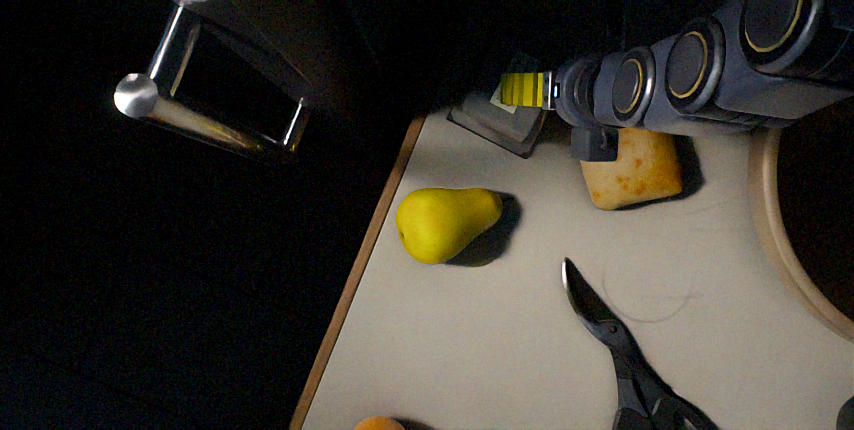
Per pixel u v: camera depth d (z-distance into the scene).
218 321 1.614
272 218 1.618
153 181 1.635
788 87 0.294
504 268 0.675
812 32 0.265
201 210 1.627
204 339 1.613
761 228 0.558
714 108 0.329
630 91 0.383
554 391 0.668
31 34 1.665
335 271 1.605
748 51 0.296
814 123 0.644
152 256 1.629
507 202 0.678
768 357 0.660
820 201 0.655
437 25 1.035
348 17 0.553
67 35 1.199
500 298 0.674
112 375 1.620
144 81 0.361
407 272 0.679
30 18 1.094
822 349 0.658
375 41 0.647
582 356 0.668
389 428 0.627
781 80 0.289
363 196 1.610
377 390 0.676
